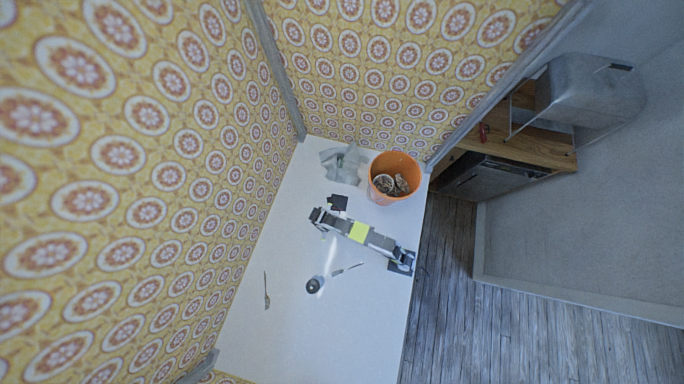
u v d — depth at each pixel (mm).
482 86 634
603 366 1506
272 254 998
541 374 1489
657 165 781
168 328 597
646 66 893
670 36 806
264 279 956
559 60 852
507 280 1332
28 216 288
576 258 976
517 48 513
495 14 462
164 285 544
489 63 565
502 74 583
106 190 368
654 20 777
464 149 1104
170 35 403
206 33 475
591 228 945
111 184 373
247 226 885
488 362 1510
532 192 1325
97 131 336
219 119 579
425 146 1012
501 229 1519
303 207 1074
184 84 456
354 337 889
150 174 435
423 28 528
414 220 1056
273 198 1070
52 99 282
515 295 1654
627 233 817
